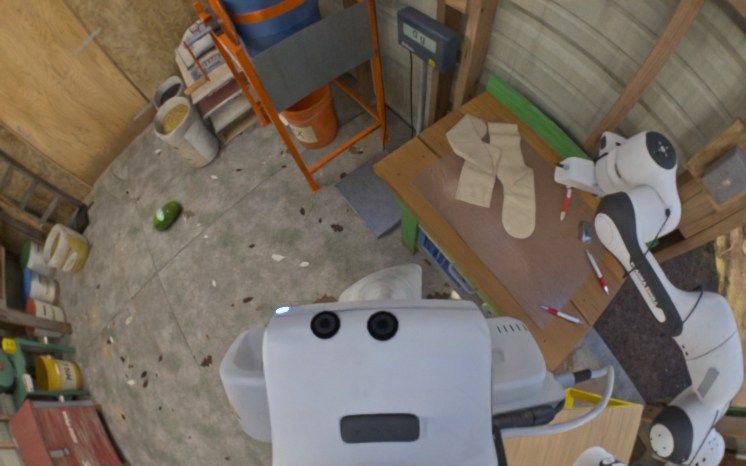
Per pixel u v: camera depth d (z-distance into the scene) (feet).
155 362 4.638
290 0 2.796
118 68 4.662
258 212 5.496
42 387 3.323
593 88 2.105
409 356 0.242
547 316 2.130
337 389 0.240
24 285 4.108
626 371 4.050
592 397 3.084
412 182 2.568
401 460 0.234
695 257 4.522
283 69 3.039
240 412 0.458
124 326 4.897
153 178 6.037
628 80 1.728
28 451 1.623
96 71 4.220
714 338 0.760
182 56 4.819
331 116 5.334
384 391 0.239
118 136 5.952
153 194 5.883
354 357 0.242
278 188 5.628
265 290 5.009
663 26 1.131
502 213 2.421
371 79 5.688
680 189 1.582
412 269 1.730
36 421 2.086
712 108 1.134
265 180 5.725
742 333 3.630
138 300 5.074
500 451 0.317
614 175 1.455
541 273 2.244
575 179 1.770
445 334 0.247
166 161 6.158
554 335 2.084
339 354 0.243
